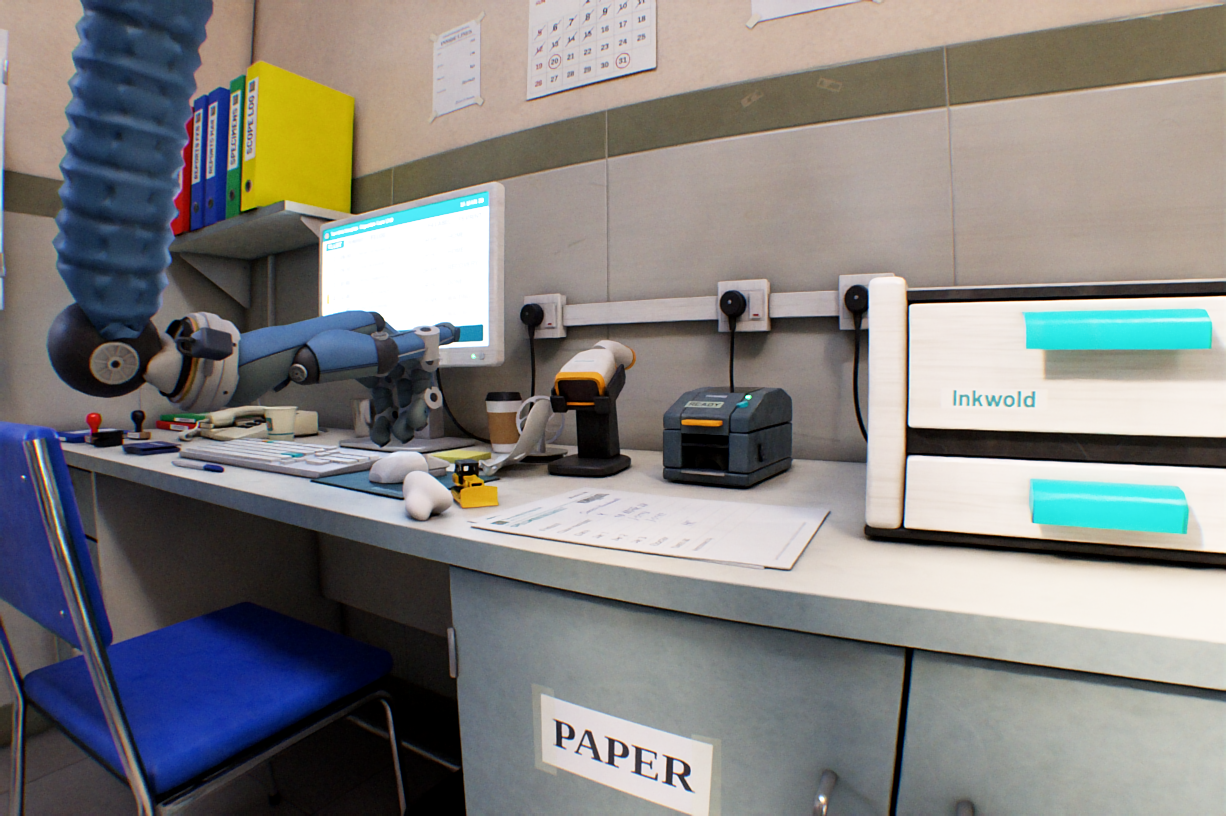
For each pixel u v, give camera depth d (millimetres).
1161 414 398
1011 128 822
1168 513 377
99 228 386
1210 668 287
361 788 1223
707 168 1064
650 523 592
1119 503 393
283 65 1694
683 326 1104
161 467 912
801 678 414
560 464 879
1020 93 812
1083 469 424
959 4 846
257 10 1765
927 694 372
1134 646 305
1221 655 284
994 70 826
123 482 1154
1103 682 321
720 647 444
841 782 401
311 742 1380
